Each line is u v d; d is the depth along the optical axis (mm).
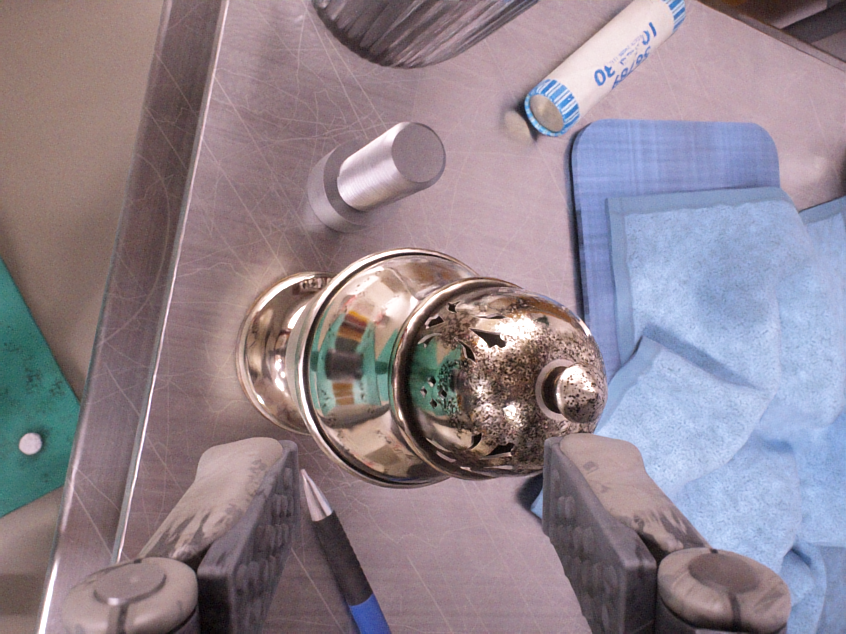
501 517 284
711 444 284
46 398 658
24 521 661
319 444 164
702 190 326
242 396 243
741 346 297
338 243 258
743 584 65
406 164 198
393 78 268
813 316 314
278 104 250
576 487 90
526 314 121
